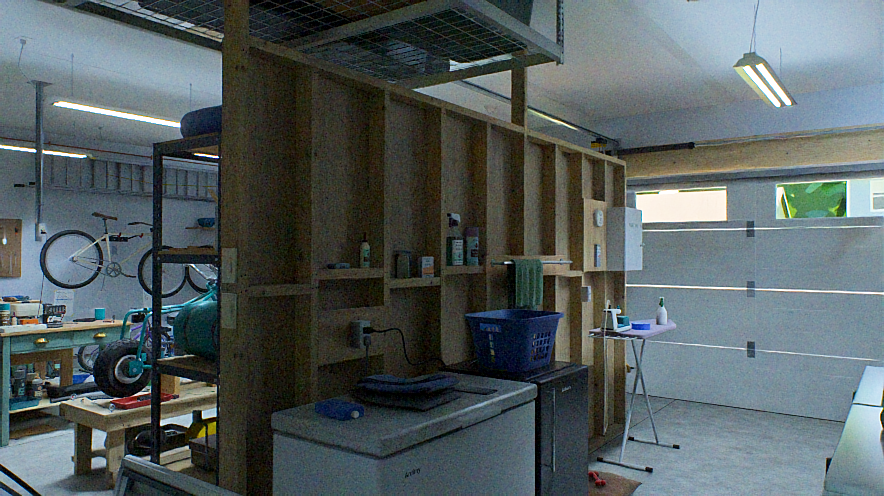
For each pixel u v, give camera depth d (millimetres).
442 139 3004
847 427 1435
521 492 2427
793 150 5461
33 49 4324
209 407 4159
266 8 2412
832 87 5245
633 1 3465
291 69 2377
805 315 5349
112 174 7904
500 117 6410
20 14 3691
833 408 5225
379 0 2331
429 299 3028
